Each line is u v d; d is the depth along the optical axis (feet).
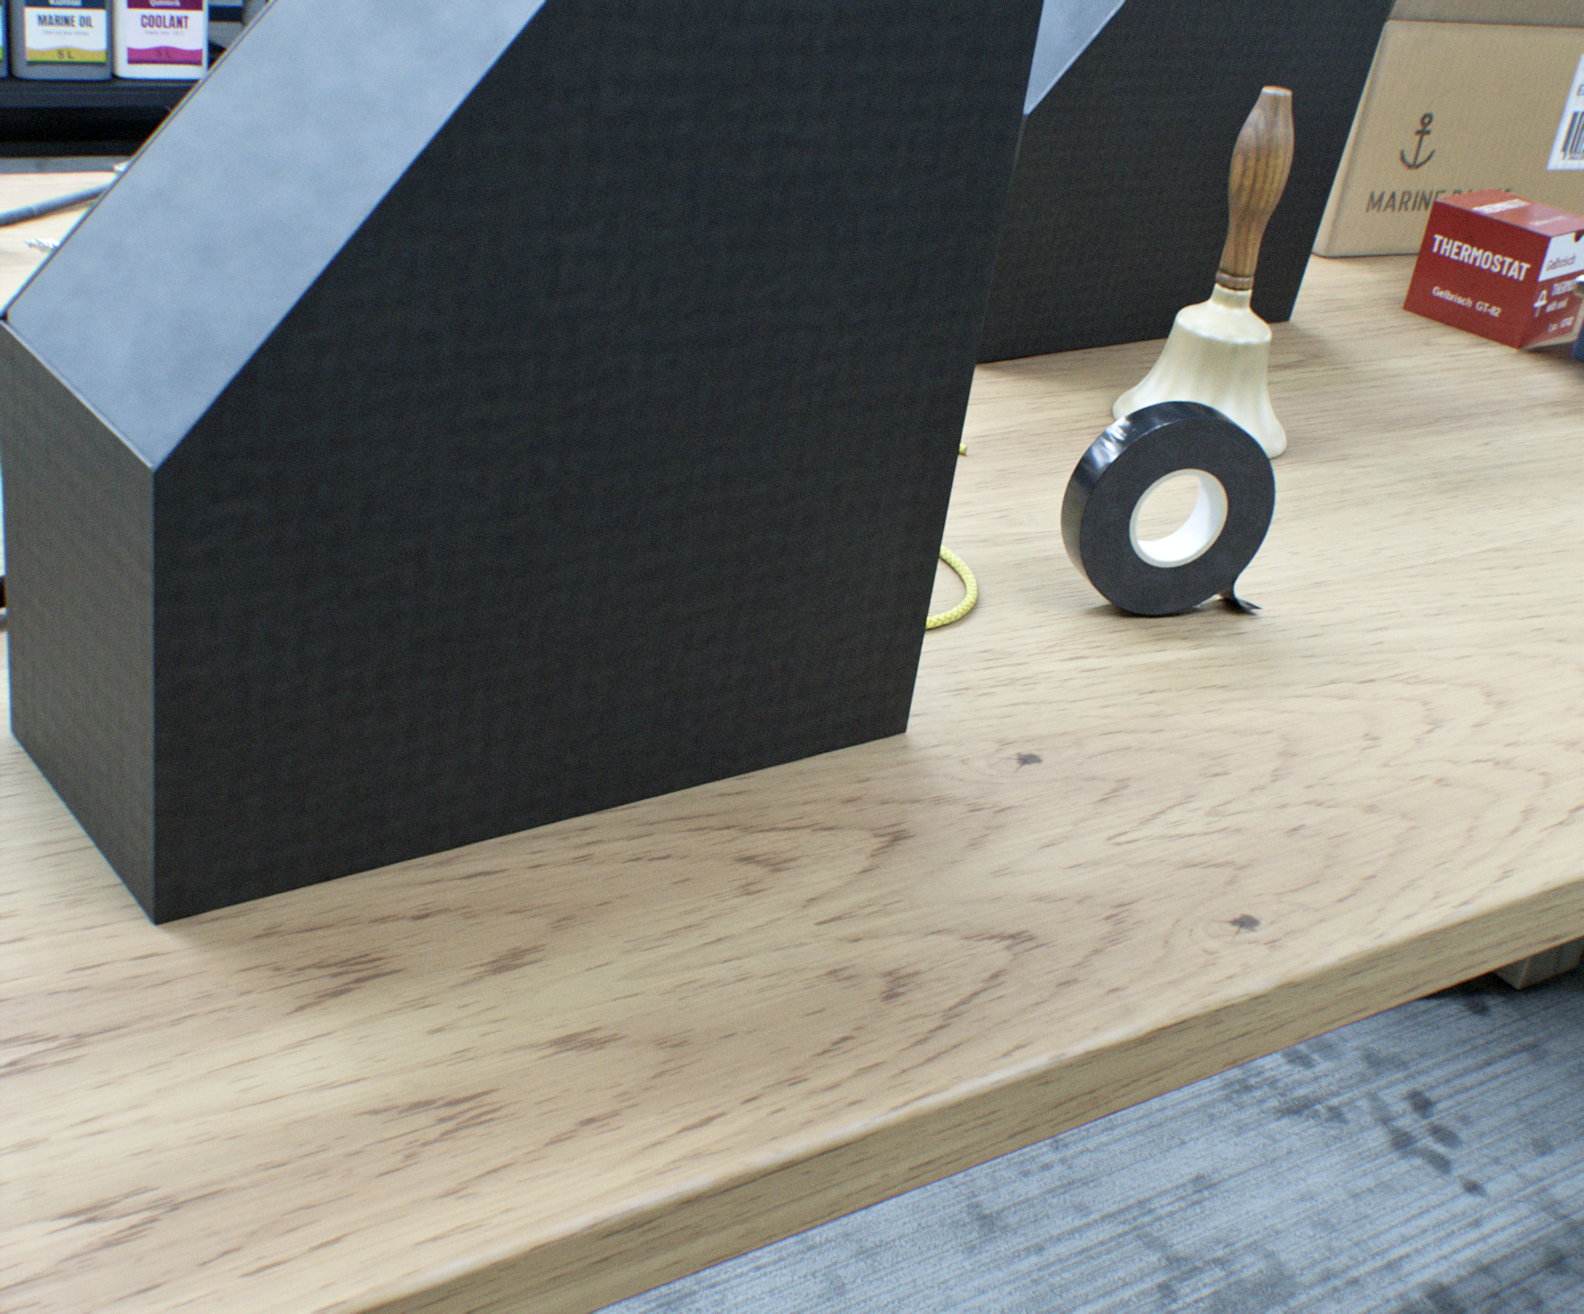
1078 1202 6.039
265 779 1.724
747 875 1.919
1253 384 3.115
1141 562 2.509
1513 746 2.388
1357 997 1.991
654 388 1.793
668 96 1.671
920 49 1.804
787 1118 1.621
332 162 1.880
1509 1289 5.973
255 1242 1.424
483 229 1.619
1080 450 3.055
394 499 1.678
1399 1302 5.858
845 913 1.886
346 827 1.799
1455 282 3.927
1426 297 3.974
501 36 1.922
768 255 1.805
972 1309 5.594
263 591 1.641
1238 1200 6.149
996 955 1.861
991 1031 1.759
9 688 1.932
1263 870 2.060
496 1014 1.684
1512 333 3.876
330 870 1.810
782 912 1.873
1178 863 2.049
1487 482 3.188
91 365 1.833
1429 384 3.600
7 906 1.717
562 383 1.731
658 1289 5.493
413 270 1.596
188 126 1.786
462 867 1.863
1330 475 3.114
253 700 1.681
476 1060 1.629
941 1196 5.977
